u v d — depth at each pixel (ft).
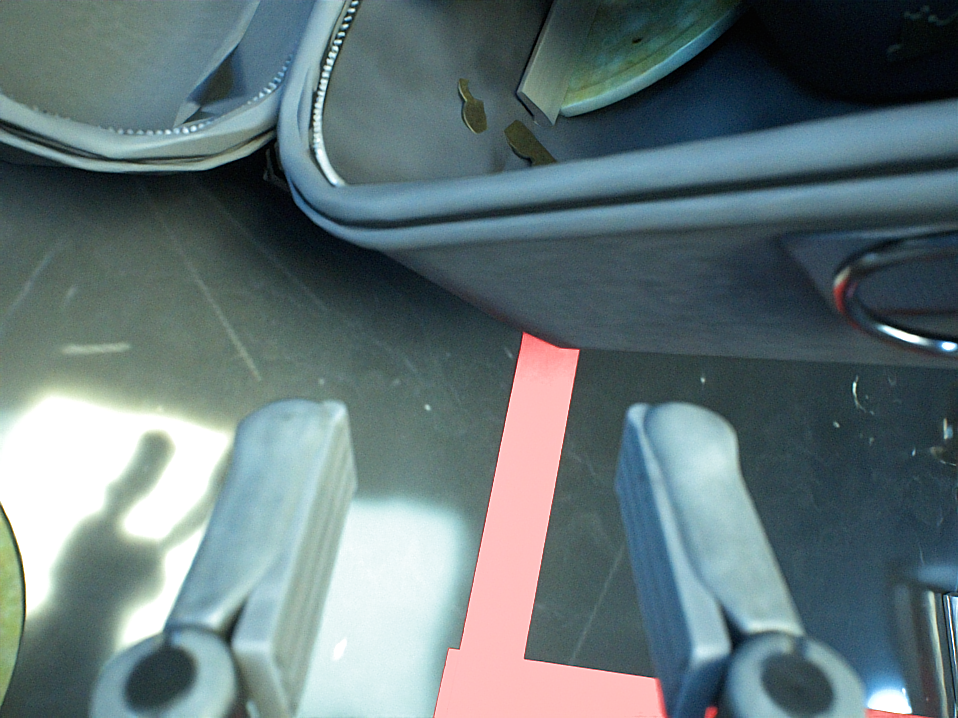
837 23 0.498
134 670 0.214
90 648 0.674
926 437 1.305
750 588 0.243
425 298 0.874
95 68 0.711
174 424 0.730
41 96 0.670
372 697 0.791
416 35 0.653
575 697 0.908
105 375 0.706
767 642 0.225
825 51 0.541
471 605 0.856
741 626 0.233
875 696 1.166
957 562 1.307
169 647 0.220
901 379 1.289
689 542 0.257
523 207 0.352
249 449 0.292
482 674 0.853
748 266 0.346
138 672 0.213
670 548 0.258
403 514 0.831
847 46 0.516
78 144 0.491
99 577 0.684
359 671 0.788
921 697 1.219
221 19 0.739
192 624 0.232
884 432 1.251
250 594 0.241
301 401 0.314
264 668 0.231
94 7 0.718
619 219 0.319
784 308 0.383
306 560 0.259
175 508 0.721
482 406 0.894
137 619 0.695
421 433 0.852
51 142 0.493
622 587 0.961
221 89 0.682
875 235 0.281
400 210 0.401
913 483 1.273
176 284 0.745
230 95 0.661
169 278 0.743
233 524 0.262
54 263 0.696
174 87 0.718
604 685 0.930
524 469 0.910
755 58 0.680
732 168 0.278
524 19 0.727
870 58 0.515
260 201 0.795
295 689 0.251
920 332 0.329
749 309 0.397
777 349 0.448
